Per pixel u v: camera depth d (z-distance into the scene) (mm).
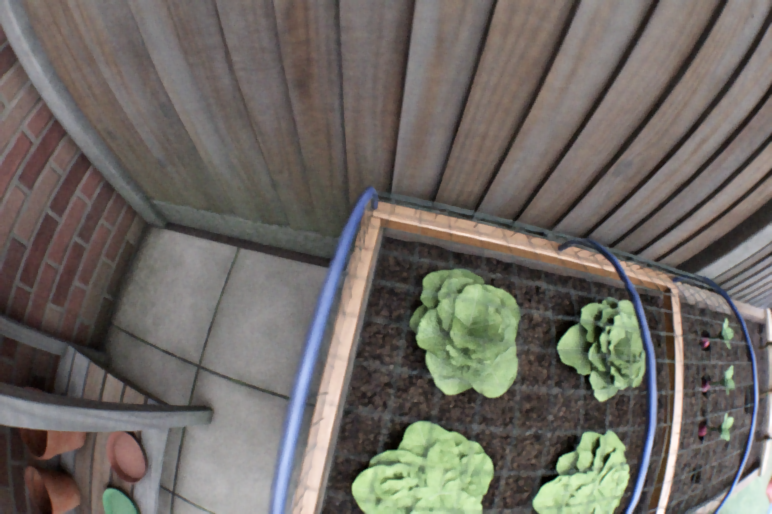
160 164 672
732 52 149
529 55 307
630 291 290
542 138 415
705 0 124
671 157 340
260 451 732
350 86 408
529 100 369
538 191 516
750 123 201
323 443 361
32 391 209
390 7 294
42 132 433
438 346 439
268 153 578
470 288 461
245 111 490
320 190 667
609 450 384
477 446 418
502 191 545
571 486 360
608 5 206
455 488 360
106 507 390
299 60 378
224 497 654
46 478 295
